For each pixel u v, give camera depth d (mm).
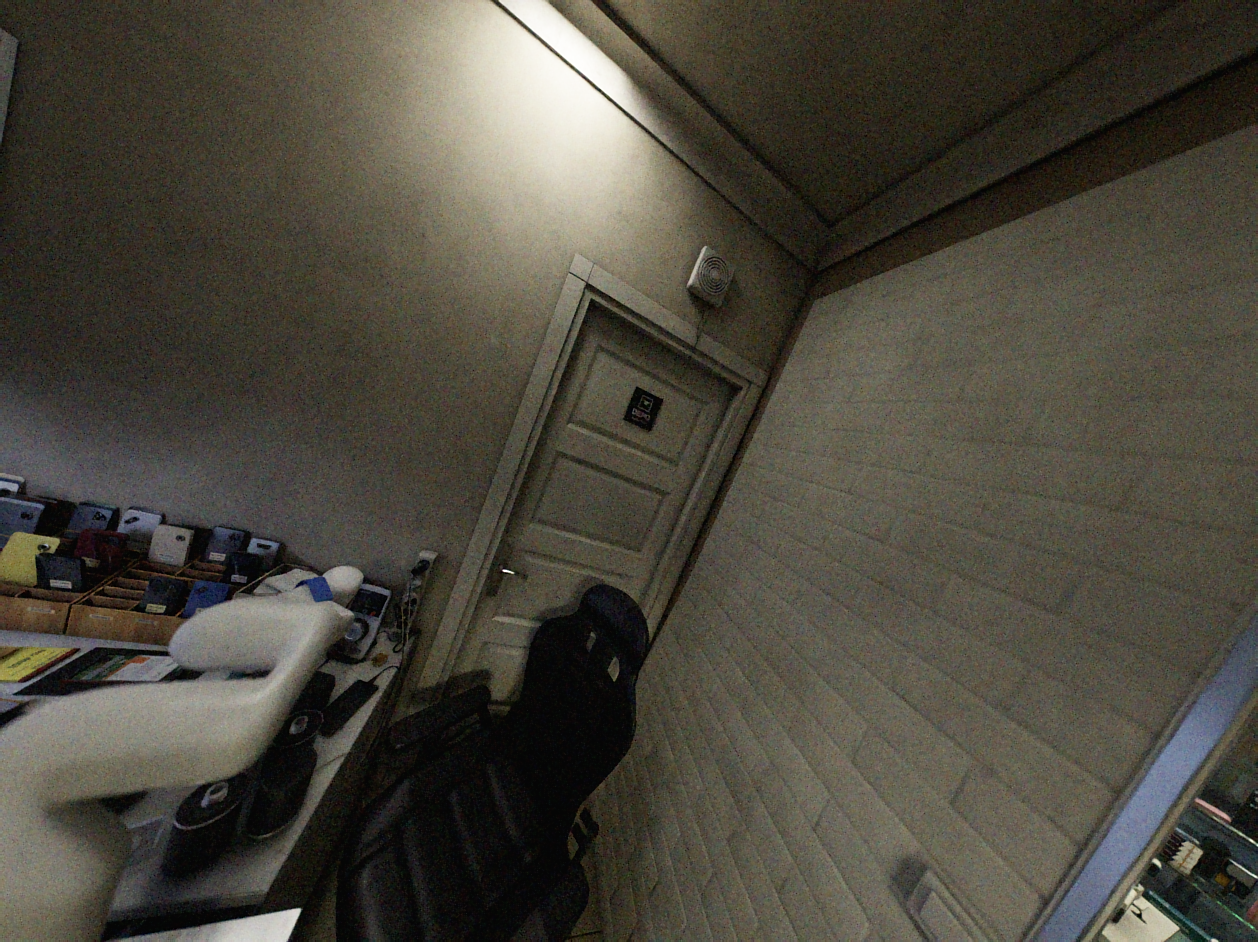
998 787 452
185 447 820
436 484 1017
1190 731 349
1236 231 431
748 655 916
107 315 730
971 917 435
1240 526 363
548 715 1031
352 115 773
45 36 623
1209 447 396
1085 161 609
